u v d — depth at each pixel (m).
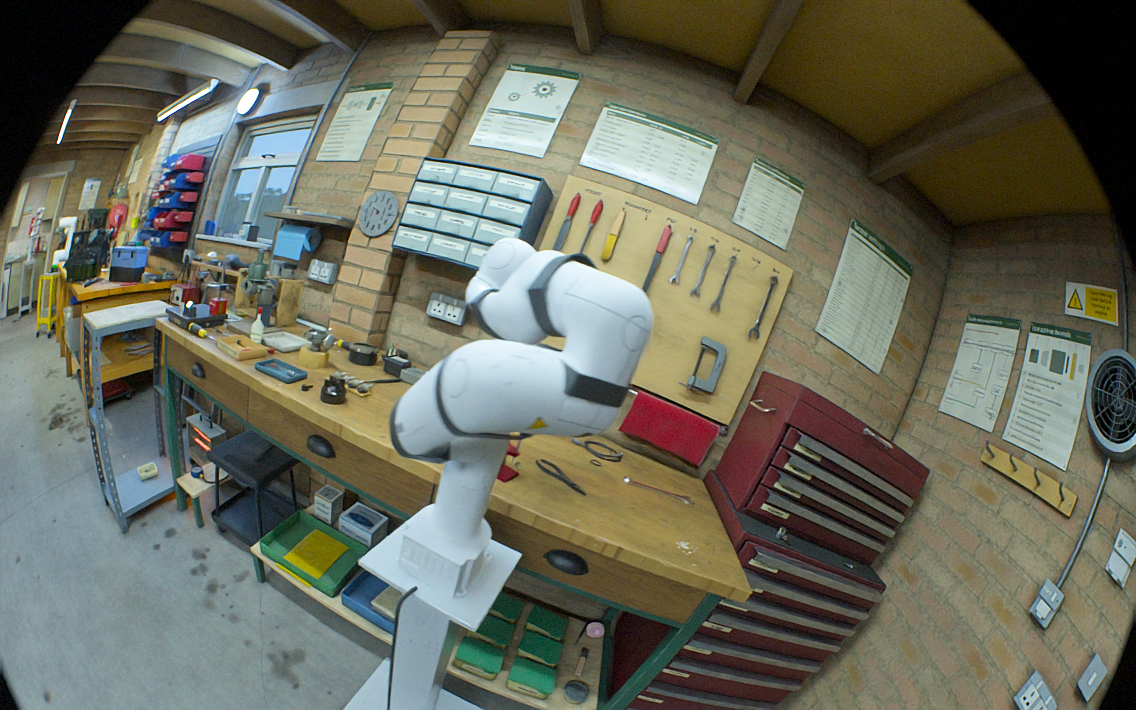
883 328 1.006
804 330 1.088
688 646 0.986
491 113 1.003
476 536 0.575
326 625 1.111
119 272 0.952
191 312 0.801
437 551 0.515
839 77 0.528
